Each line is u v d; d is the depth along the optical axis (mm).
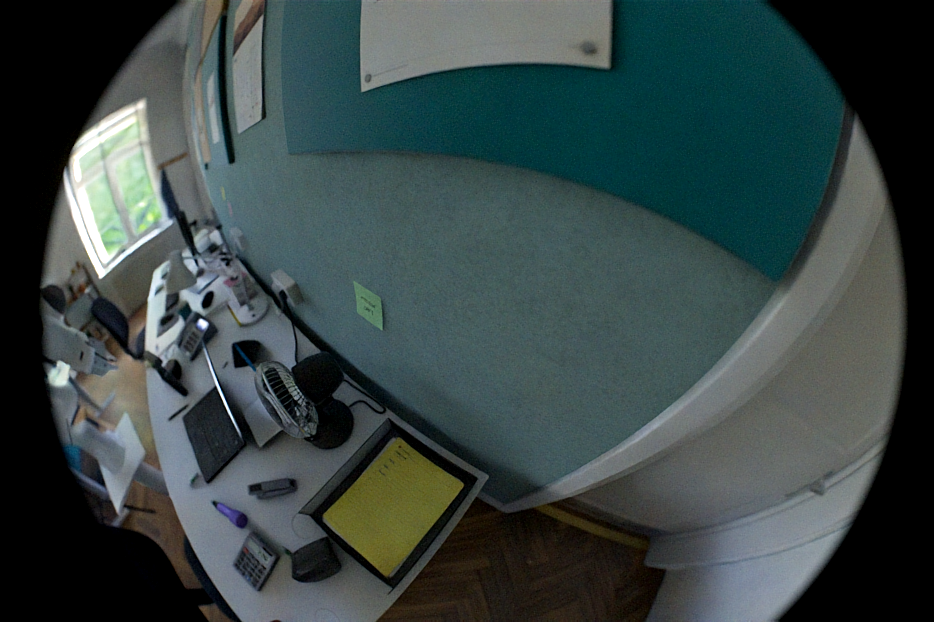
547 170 142
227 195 797
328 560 292
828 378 134
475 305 291
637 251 161
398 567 347
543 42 87
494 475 675
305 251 489
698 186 94
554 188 170
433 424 653
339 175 286
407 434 565
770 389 238
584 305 214
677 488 506
